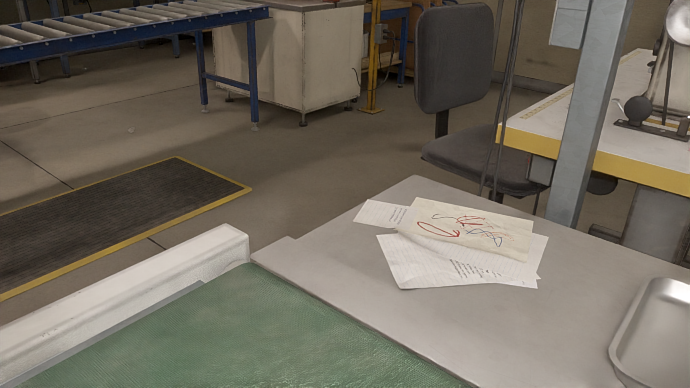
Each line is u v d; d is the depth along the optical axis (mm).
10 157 2654
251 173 2581
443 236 835
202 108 3477
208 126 3167
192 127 3141
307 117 3382
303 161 2737
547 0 3896
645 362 594
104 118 3236
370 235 835
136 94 3717
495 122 961
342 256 779
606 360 601
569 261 787
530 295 709
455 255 788
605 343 627
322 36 3039
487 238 835
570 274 756
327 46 3100
